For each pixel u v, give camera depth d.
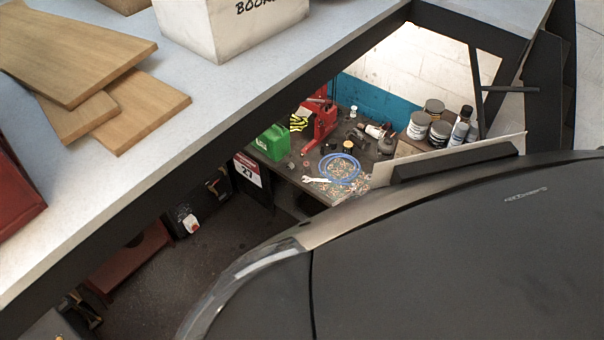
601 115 1.633
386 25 1.223
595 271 0.518
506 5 1.189
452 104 2.279
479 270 0.553
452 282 0.539
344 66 1.127
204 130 0.756
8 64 0.888
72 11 1.260
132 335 2.518
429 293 0.528
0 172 0.516
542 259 0.558
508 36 1.122
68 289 0.650
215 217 3.227
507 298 0.502
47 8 1.319
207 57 0.934
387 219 0.706
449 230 0.647
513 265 0.556
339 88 2.913
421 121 1.845
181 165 0.756
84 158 0.712
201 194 2.912
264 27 0.973
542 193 0.714
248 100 0.820
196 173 0.811
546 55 1.149
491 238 0.617
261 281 0.560
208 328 0.494
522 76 1.271
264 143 2.487
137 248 2.844
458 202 0.727
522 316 0.473
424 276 0.558
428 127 1.996
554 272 0.531
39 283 0.583
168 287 2.783
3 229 0.560
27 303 0.576
